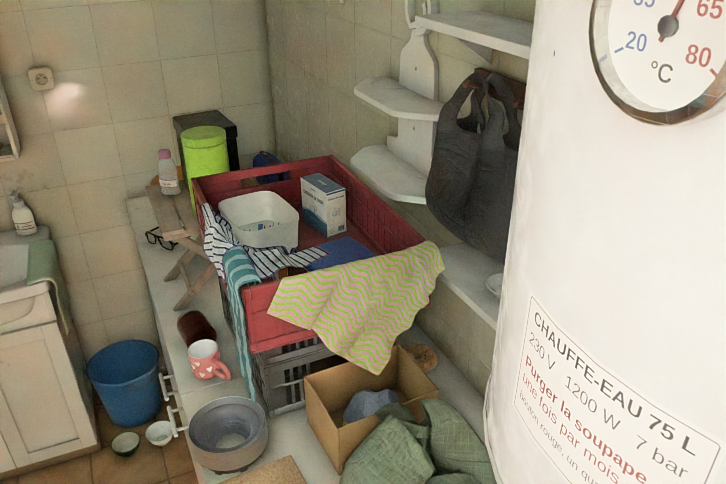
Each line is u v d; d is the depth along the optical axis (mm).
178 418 2440
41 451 2114
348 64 1588
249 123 2327
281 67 2125
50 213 2156
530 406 359
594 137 264
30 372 1971
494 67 1029
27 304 1861
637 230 250
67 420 2112
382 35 1378
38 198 2115
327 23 1658
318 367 1383
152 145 2206
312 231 1361
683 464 261
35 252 1952
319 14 1696
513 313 379
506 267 407
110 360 2461
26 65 1916
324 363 1395
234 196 1389
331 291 994
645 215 244
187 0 2036
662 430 265
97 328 2437
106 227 2268
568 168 288
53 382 2023
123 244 2327
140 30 2016
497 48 807
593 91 260
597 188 268
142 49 2045
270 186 1410
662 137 229
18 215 2038
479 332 1269
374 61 1444
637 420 275
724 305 225
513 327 380
